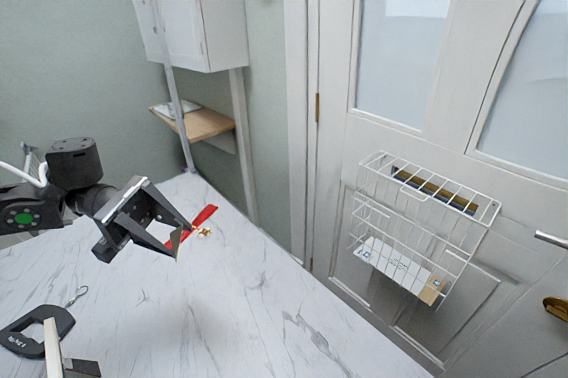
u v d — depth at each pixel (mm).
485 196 533
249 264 695
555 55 388
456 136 548
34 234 943
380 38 607
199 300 605
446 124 556
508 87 447
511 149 483
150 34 1254
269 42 891
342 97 760
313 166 992
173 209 400
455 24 458
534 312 550
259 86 1046
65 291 618
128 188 375
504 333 627
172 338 525
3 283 643
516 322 591
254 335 533
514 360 635
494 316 635
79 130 1524
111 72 1511
